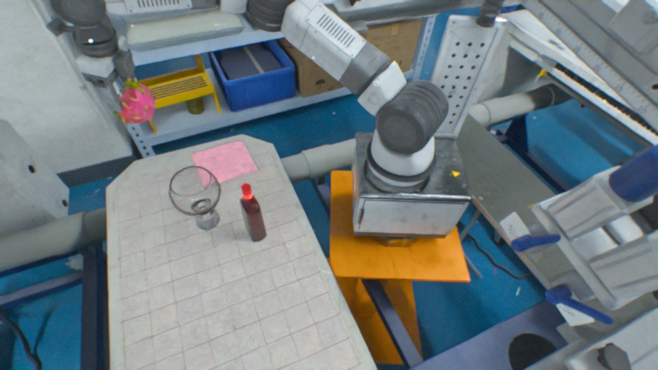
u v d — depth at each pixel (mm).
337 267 885
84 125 1727
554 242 440
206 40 1687
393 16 944
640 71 524
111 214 830
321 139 2272
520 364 718
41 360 1383
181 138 2235
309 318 686
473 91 752
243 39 1764
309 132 2313
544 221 461
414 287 1633
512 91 1626
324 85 2226
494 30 647
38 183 1053
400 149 691
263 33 1788
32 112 1583
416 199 746
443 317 1547
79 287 1580
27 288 1419
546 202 466
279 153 2176
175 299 702
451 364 718
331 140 2269
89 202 1887
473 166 973
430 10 977
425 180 770
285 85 2124
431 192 748
